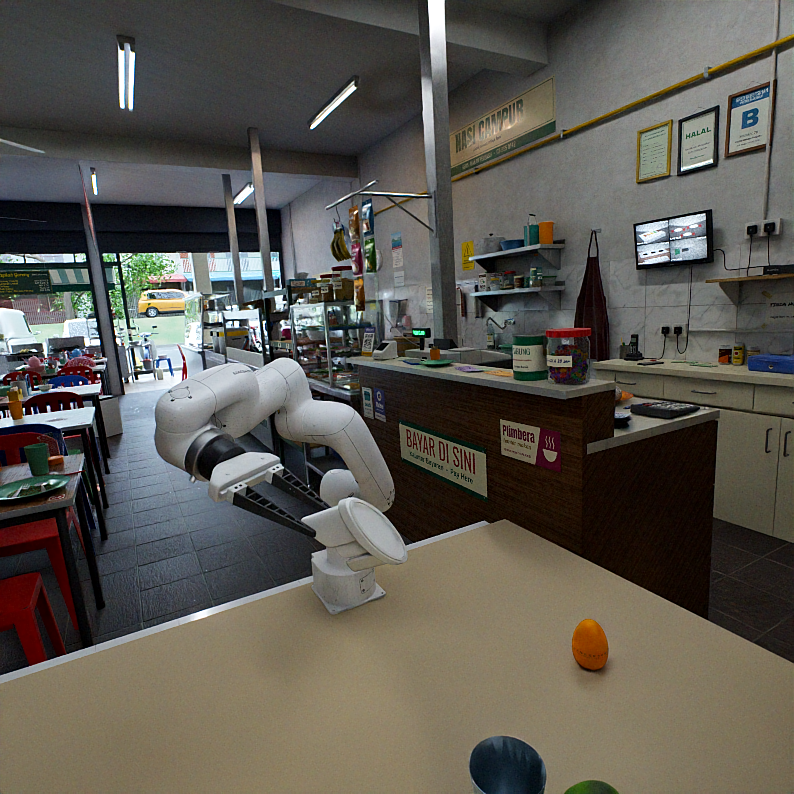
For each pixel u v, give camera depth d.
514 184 4.487
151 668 0.920
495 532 1.369
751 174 2.865
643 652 0.880
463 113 4.954
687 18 3.045
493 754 0.597
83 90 4.544
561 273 4.163
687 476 1.642
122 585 2.607
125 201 8.806
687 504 1.662
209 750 0.738
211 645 0.973
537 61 3.938
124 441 5.763
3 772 0.723
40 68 4.111
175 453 0.721
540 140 4.161
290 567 2.680
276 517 0.647
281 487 0.719
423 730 0.749
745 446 2.733
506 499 1.703
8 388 4.474
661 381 3.108
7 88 4.415
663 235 3.271
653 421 1.585
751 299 2.954
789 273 2.723
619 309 3.734
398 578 1.169
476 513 1.869
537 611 1.014
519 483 1.633
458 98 4.988
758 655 0.856
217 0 2.919
